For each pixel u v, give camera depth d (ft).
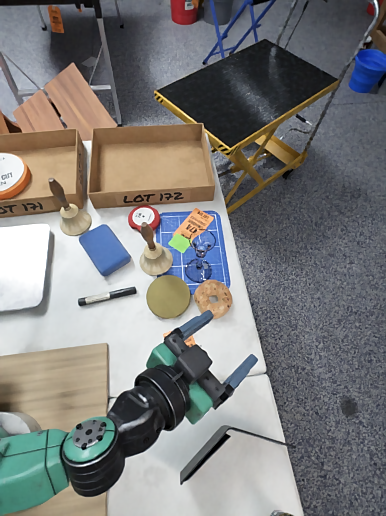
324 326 4.584
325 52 8.530
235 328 2.073
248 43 8.620
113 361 1.937
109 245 2.232
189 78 4.098
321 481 3.632
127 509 1.577
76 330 2.027
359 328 4.588
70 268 2.252
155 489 1.622
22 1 4.706
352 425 3.939
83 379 1.838
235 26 9.082
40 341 1.982
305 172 6.174
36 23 8.740
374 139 6.760
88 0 4.777
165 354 0.936
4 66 5.349
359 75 7.299
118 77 7.572
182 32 8.790
